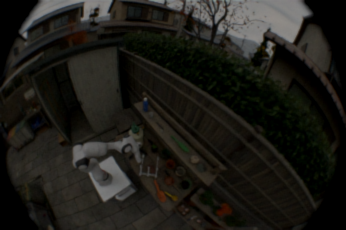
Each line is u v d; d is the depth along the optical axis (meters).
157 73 1.271
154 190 0.987
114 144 0.833
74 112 2.503
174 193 0.995
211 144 1.010
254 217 0.671
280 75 1.508
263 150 0.590
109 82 1.760
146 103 1.144
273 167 0.518
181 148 0.913
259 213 0.634
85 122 2.365
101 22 5.357
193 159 0.818
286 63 1.244
